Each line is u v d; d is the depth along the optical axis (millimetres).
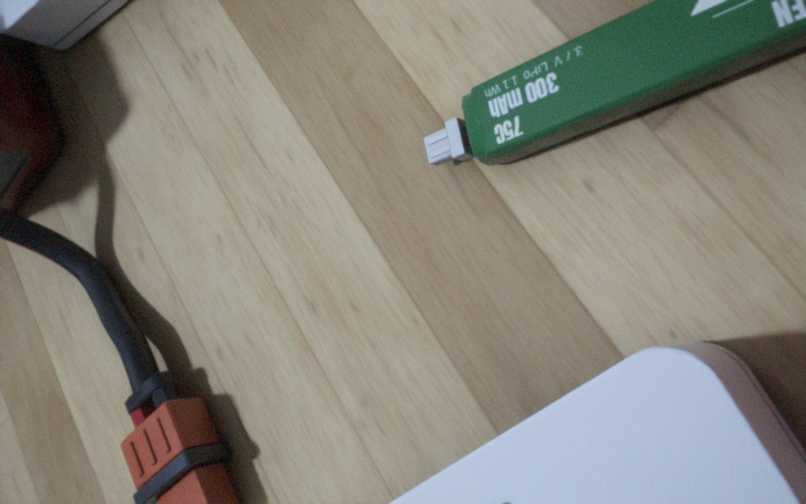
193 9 151
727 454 76
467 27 115
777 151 89
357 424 121
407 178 119
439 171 116
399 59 121
